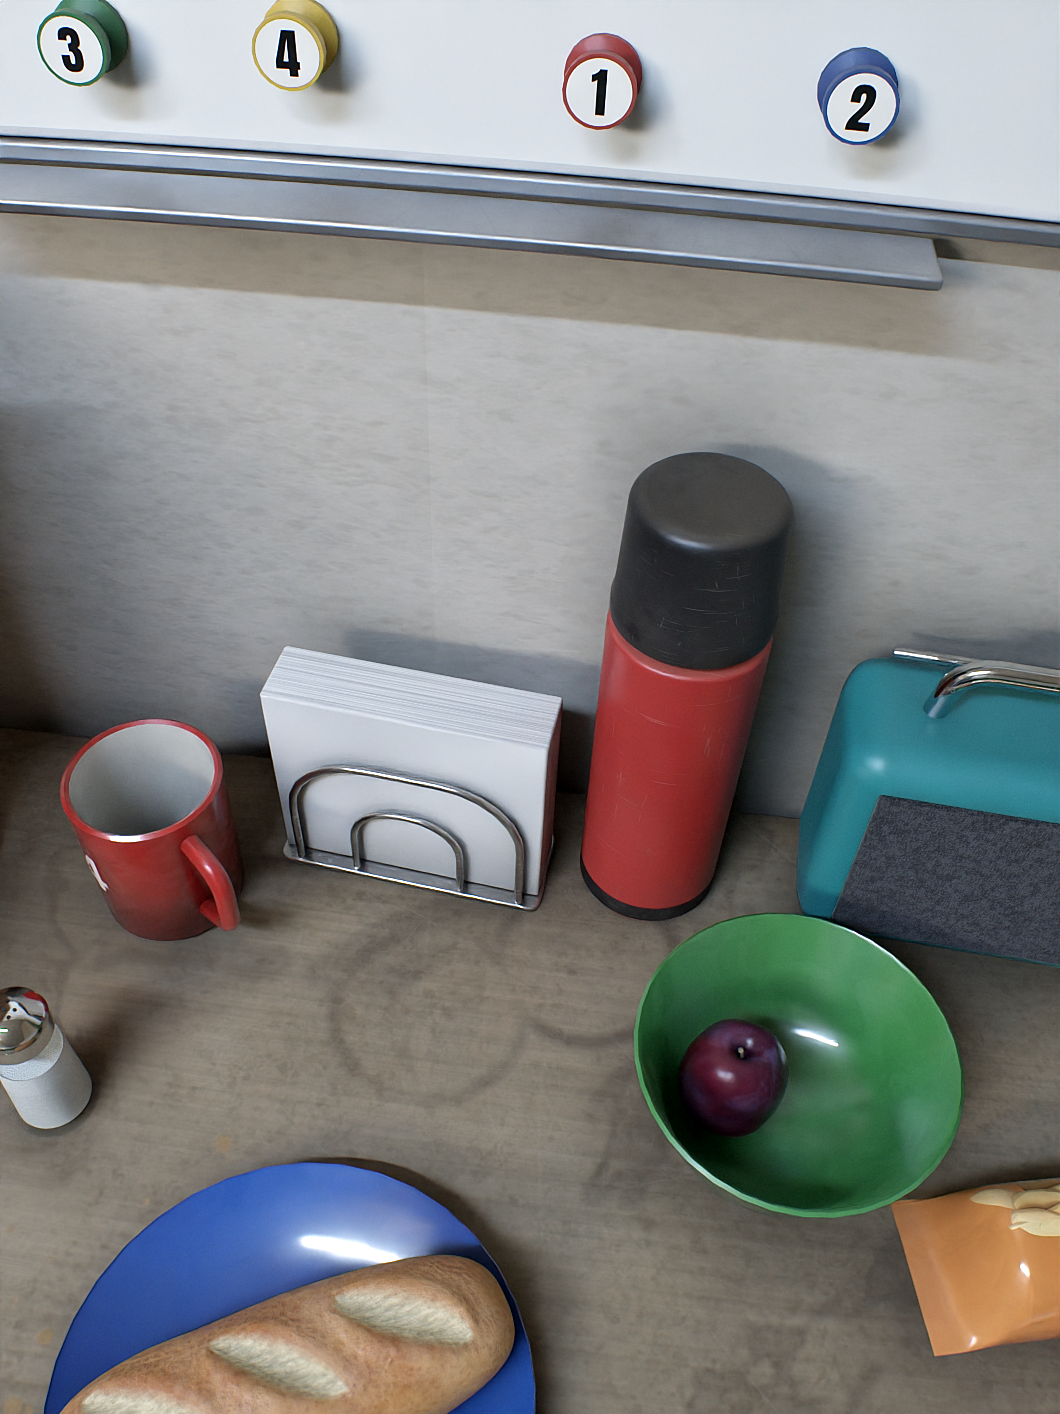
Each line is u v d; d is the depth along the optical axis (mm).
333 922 653
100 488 605
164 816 672
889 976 575
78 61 418
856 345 500
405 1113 580
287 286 511
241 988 623
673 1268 534
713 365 515
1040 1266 476
